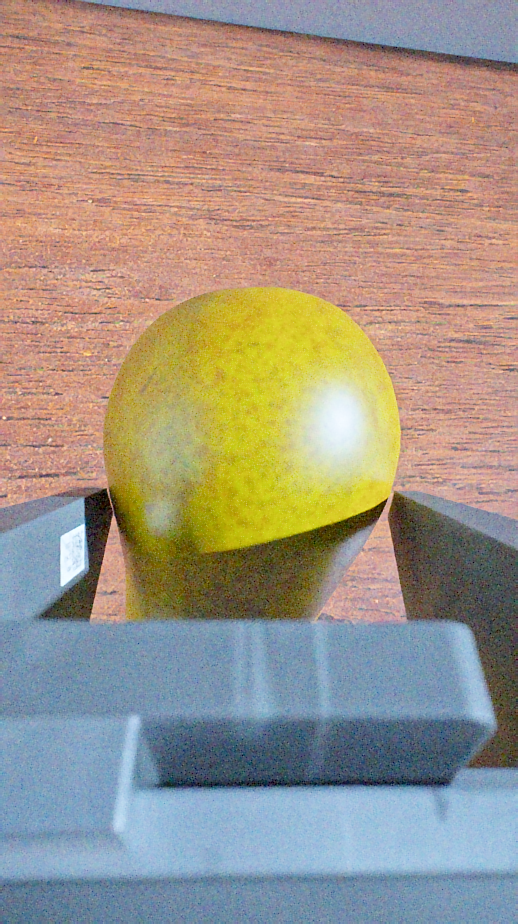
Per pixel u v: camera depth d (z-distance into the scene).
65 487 0.273
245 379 0.116
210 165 0.390
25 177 0.363
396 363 0.333
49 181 0.364
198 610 0.126
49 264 0.333
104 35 0.442
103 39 0.440
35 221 0.347
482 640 0.090
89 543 0.128
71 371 0.302
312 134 0.420
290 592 0.127
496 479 0.305
